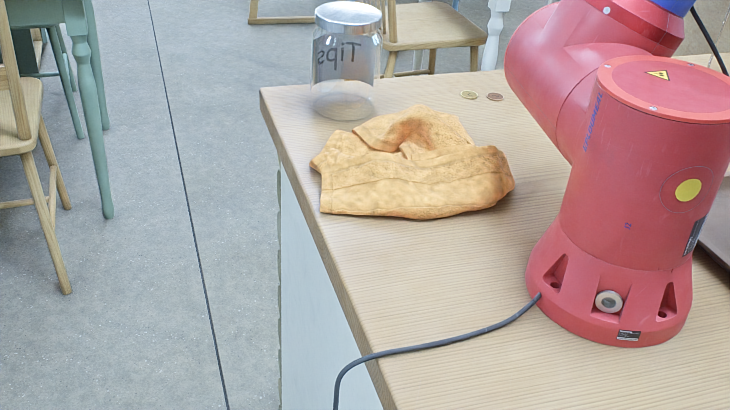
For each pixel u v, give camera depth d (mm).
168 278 2035
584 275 609
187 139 2682
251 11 3647
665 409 563
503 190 780
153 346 1818
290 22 3721
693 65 592
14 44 2814
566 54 643
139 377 1733
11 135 1745
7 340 1805
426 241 724
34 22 1852
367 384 703
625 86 549
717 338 633
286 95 975
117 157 2548
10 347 1786
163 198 2357
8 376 1711
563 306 624
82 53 1924
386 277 674
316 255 858
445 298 655
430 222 751
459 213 768
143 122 2768
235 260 2118
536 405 558
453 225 749
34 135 1758
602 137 557
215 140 2689
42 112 2784
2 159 2491
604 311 614
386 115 877
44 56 3208
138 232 2200
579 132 592
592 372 590
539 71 667
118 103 2884
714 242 746
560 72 637
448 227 746
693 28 2054
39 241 2135
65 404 1654
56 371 1732
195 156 2586
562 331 628
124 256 2102
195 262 2100
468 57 3500
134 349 1806
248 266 2100
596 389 576
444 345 605
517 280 682
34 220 2217
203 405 1676
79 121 2607
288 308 1102
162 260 2098
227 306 1955
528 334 623
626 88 546
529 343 614
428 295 656
